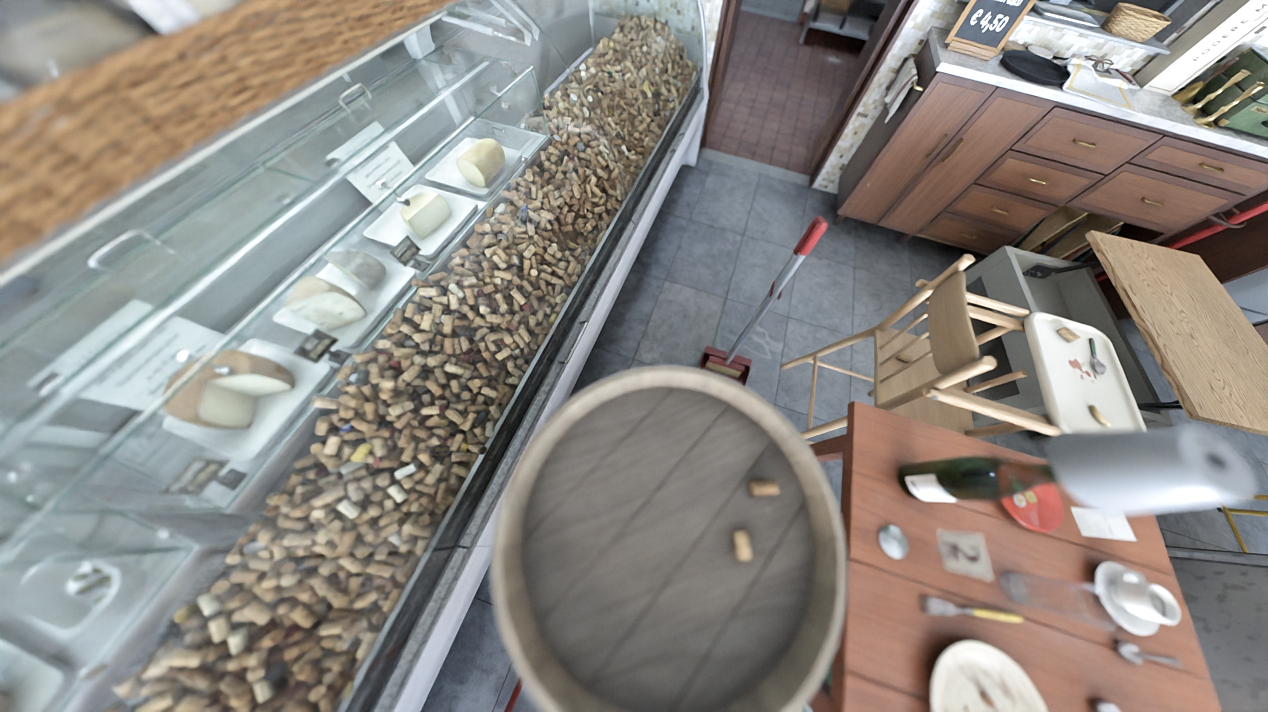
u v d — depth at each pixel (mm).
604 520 478
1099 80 1314
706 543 475
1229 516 1229
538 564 446
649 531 476
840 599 418
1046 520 616
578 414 534
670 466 521
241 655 536
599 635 417
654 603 437
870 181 1767
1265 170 1251
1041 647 533
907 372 984
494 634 1061
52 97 282
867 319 1791
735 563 466
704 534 480
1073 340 820
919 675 505
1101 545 616
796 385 1570
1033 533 617
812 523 496
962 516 621
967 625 540
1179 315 1215
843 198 1954
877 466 653
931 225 1873
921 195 1747
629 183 1250
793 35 3542
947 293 774
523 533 462
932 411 930
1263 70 1141
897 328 1779
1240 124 1198
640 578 449
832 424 1080
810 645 409
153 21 334
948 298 763
